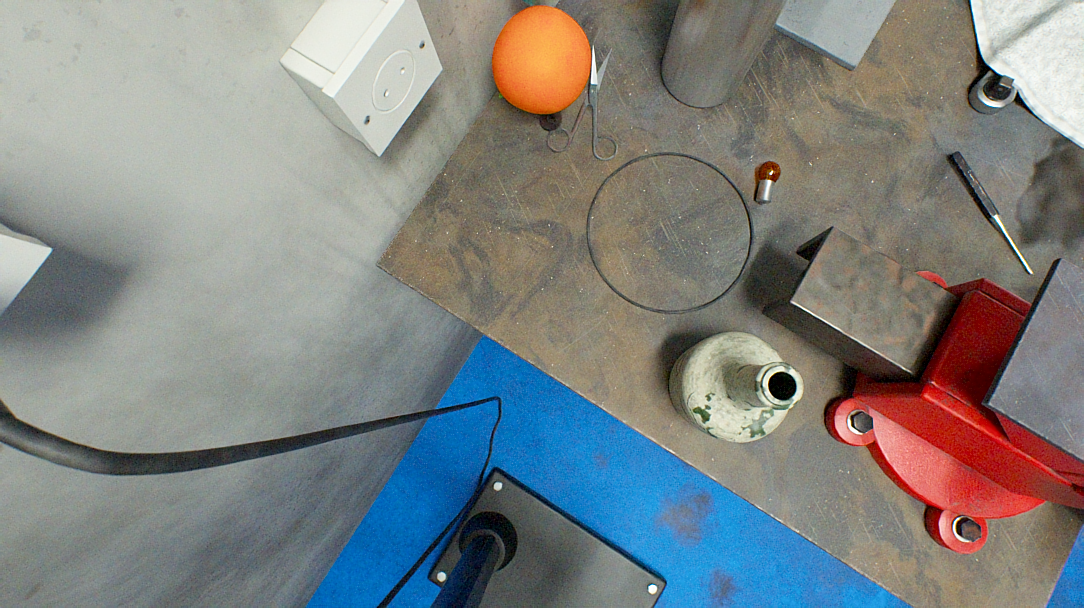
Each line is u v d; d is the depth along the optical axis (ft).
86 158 0.874
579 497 4.493
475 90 1.975
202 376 1.467
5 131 0.755
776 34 2.074
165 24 0.868
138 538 1.628
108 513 1.432
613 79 2.050
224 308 1.391
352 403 2.668
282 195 1.349
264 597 3.175
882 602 4.355
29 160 0.802
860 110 2.025
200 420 1.574
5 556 1.192
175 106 0.961
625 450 4.549
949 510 1.738
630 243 1.952
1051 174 1.982
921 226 1.955
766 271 1.933
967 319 1.465
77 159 0.862
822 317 1.527
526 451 4.552
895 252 1.941
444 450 4.558
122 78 0.855
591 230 1.960
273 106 1.163
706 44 1.679
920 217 1.960
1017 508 1.736
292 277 1.589
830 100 2.032
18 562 1.238
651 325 1.906
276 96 1.155
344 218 1.664
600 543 4.297
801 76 2.047
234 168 1.162
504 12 1.845
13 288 0.728
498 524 4.226
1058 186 1.972
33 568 1.293
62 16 0.740
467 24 1.676
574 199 1.978
